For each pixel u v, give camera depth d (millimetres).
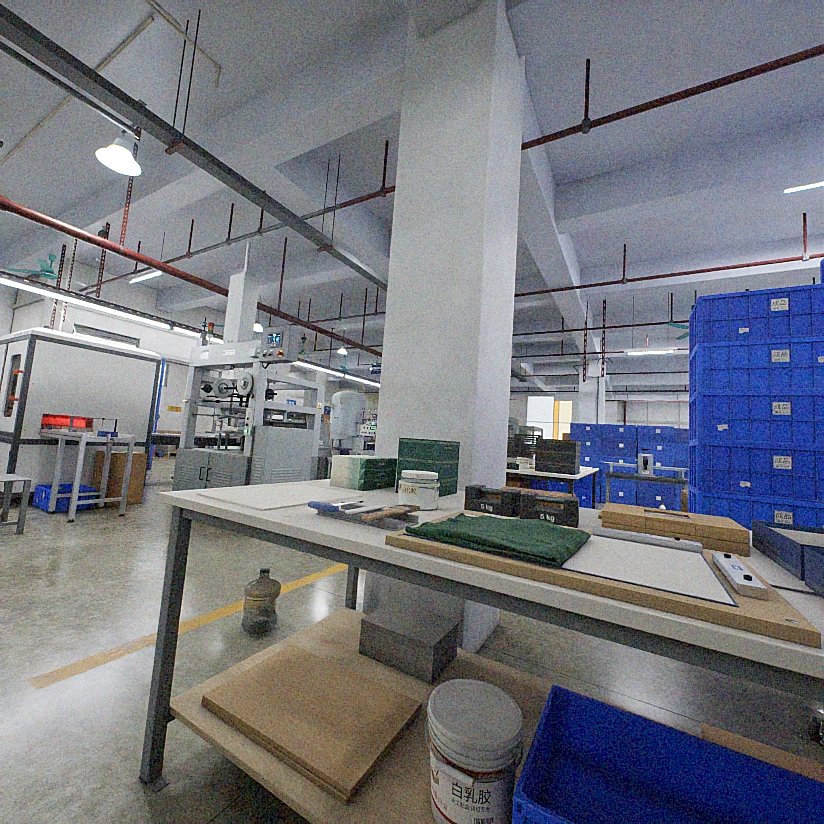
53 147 3907
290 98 2920
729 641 456
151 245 5926
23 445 4010
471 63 1964
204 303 7308
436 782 807
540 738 849
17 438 3966
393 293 2046
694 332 2245
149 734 1050
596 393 9153
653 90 2852
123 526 3528
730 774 834
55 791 999
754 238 4633
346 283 6874
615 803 864
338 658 1374
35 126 3639
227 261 6308
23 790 996
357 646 1461
